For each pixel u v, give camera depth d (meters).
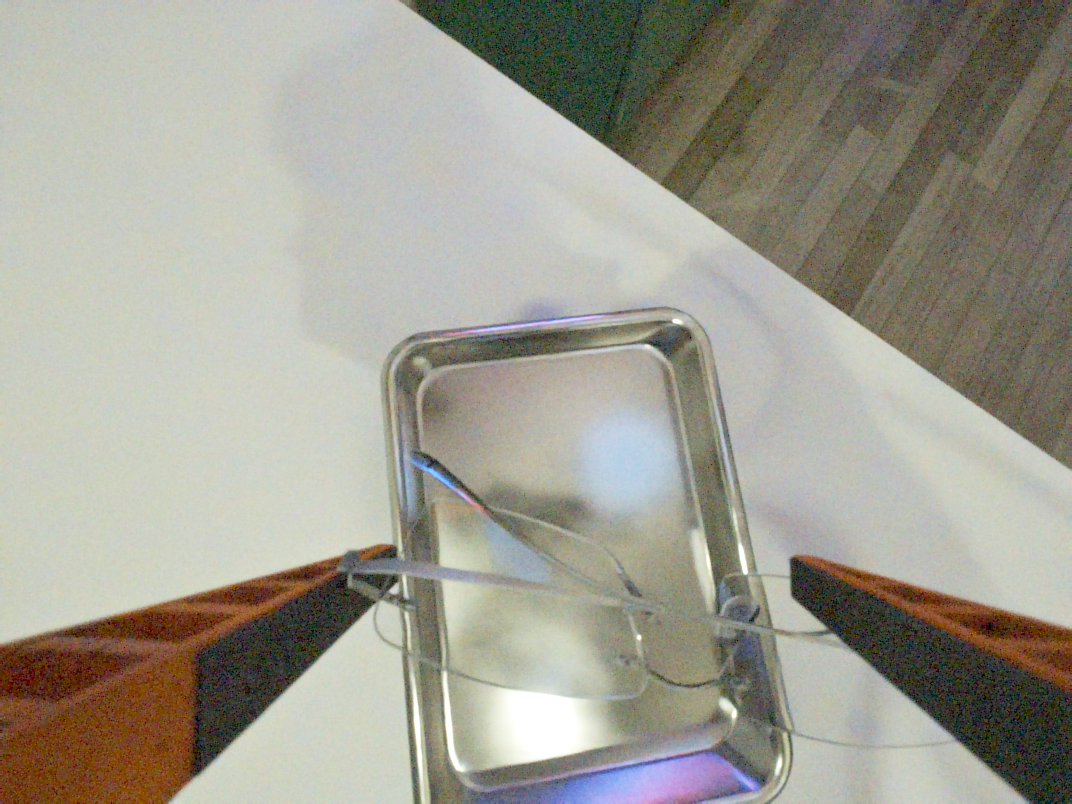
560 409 0.233
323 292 0.236
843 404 0.244
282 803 0.197
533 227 0.250
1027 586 0.234
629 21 0.725
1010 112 1.175
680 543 0.225
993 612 0.061
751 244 1.064
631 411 0.235
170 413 0.221
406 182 0.250
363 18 0.266
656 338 0.235
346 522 0.218
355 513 0.219
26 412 0.217
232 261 0.236
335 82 0.257
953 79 1.181
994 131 1.162
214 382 0.225
